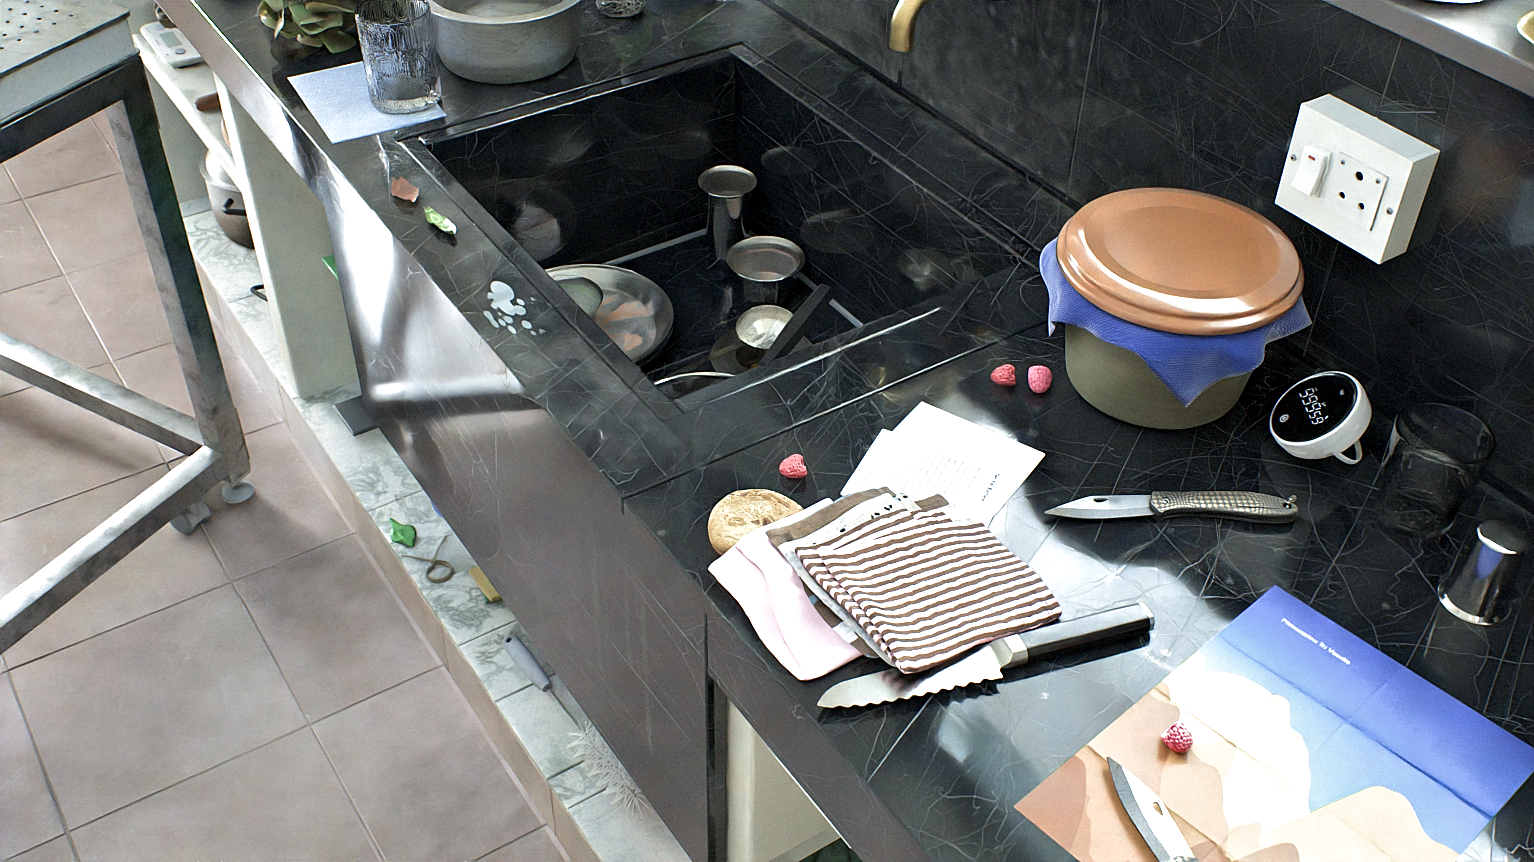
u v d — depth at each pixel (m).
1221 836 0.956
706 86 1.779
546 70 1.713
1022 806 0.972
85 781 1.918
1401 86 1.160
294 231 2.167
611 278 1.786
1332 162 1.201
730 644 1.108
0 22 1.788
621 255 1.850
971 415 1.273
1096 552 1.150
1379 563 1.146
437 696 2.032
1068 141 1.502
